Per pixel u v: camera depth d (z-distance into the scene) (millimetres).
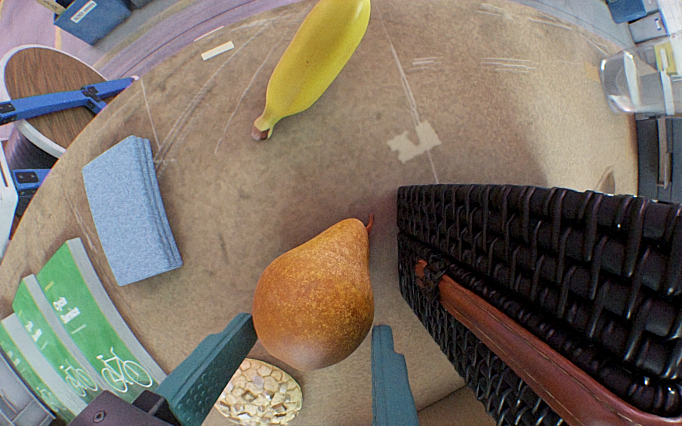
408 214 120
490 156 160
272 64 100
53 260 64
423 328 195
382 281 168
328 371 184
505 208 50
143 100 77
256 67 98
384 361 86
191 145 102
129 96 71
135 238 90
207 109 97
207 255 126
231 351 86
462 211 71
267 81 103
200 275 129
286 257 101
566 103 163
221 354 77
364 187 143
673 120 141
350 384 196
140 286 114
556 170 185
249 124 110
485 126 150
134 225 88
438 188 87
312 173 131
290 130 119
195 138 101
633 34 1028
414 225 113
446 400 241
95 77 222
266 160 120
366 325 105
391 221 155
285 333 85
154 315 124
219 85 94
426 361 212
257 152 117
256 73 99
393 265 167
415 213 115
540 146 170
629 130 216
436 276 81
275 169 124
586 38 140
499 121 152
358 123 128
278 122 115
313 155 128
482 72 134
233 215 125
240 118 107
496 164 163
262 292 91
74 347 90
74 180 68
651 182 236
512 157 165
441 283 81
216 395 69
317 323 86
